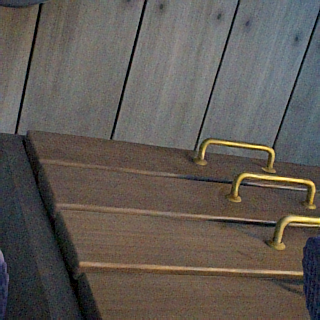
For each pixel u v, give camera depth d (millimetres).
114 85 920
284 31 977
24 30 845
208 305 521
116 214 635
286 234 699
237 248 635
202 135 1005
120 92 928
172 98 959
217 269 586
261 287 573
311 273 173
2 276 183
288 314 541
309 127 1068
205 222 673
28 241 584
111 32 886
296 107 1043
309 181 791
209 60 954
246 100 1005
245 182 826
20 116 893
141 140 971
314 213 783
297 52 1000
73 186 671
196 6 912
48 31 856
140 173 767
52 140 782
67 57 880
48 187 658
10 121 890
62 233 585
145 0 887
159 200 696
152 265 560
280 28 973
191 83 960
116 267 546
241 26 949
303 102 1043
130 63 918
